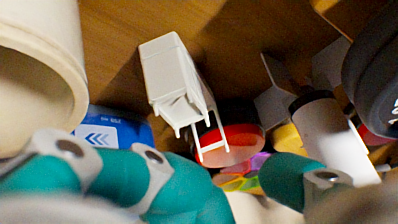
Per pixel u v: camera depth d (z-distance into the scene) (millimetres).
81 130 310
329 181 126
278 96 371
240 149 393
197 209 126
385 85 180
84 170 85
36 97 203
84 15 254
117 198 100
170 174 117
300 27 315
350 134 305
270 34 314
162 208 120
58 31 152
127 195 103
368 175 284
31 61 218
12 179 68
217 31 296
